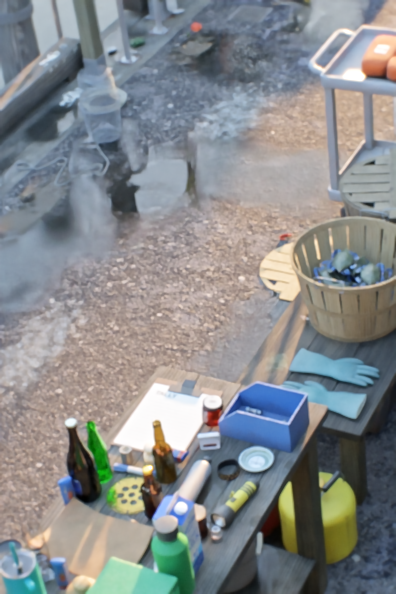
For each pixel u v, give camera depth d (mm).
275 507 4514
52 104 7290
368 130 6123
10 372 5428
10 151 6914
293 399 3760
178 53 7638
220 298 5683
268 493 3586
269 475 3641
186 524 3252
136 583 3164
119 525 3525
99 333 5575
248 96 7126
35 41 7431
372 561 4407
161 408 3907
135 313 5661
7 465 4978
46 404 5240
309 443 3754
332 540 4342
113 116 7108
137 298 5748
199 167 6578
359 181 5009
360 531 4520
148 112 7102
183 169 6578
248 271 5821
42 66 7287
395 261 4820
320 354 4672
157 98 7220
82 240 6160
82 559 3459
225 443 3764
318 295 4582
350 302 4541
